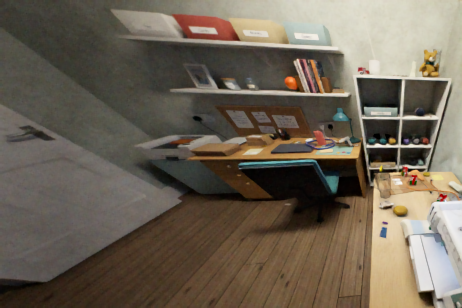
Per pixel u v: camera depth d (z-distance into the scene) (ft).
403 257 1.982
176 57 3.726
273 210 5.361
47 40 3.359
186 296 3.260
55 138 3.433
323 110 4.946
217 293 3.322
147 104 4.434
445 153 4.427
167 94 4.287
